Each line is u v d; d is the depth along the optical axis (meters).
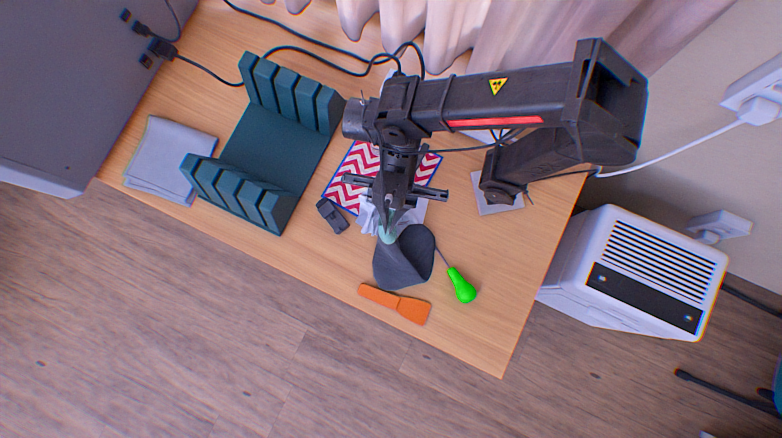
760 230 1.041
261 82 0.791
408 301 0.803
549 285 1.039
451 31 0.717
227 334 1.393
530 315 1.367
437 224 0.833
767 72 0.591
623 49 0.604
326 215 0.819
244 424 1.344
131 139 0.886
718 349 1.329
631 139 0.442
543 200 0.833
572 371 1.335
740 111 0.645
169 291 1.423
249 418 1.347
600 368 1.333
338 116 0.846
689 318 0.869
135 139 0.885
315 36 0.909
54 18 0.646
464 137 0.860
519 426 1.314
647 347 1.338
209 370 1.376
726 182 0.921
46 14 0.632
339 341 1.376
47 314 1.425
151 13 0.808
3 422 1.372
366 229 0.804
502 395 1.330
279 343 1.382
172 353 1.389
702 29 0.557
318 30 0.911
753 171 0.846
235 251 1.437
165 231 1.458
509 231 0.825
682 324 0.870
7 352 1.409
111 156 0.881
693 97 0.735
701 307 0.875
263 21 0.920
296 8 0.849
